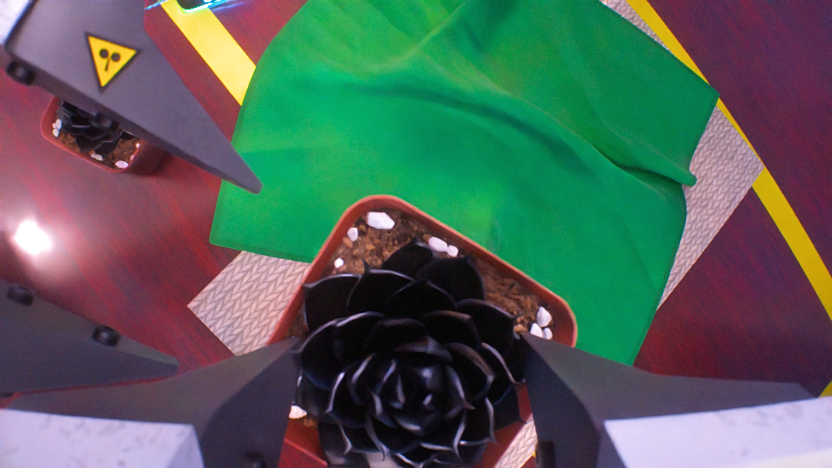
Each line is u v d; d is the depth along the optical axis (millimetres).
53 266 335
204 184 357
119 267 343
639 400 74
